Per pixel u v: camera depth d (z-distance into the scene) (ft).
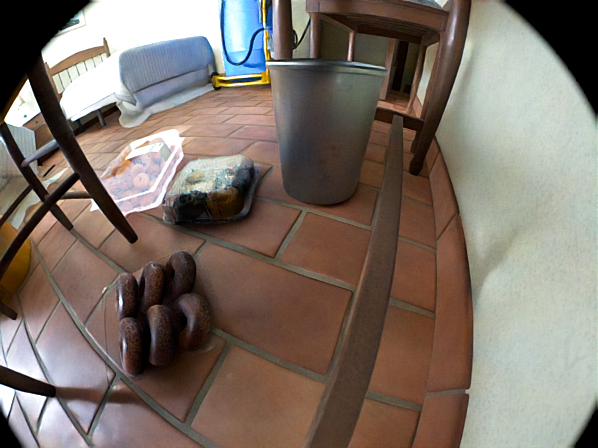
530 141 0.422
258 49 3.412
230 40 3.182
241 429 0.699
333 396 0.364
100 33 3.202
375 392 0.790
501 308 0.515
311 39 1.456
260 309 1.023
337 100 0.848
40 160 3.991
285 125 1.066
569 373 0.177
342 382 0.379
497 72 0.556
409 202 1.520
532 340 0.335
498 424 0.317
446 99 1.113
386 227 0.625
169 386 0.782
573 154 0.225
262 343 0.924
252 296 1.065
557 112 0.246
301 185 1.366
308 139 1.060
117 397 0.707
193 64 4.128
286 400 0.778
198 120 2.901
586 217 0.205
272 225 1.358
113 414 0.651
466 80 0.984
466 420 0.450
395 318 0.984
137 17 3.988
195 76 4.507
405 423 0.691
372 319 0.457
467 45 0.854
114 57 2.200
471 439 0.379
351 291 1.081
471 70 0.873
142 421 0.664
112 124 4.307
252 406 0.760
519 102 0.443
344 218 1.406
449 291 0.898
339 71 0.709
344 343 0.431
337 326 0.970
